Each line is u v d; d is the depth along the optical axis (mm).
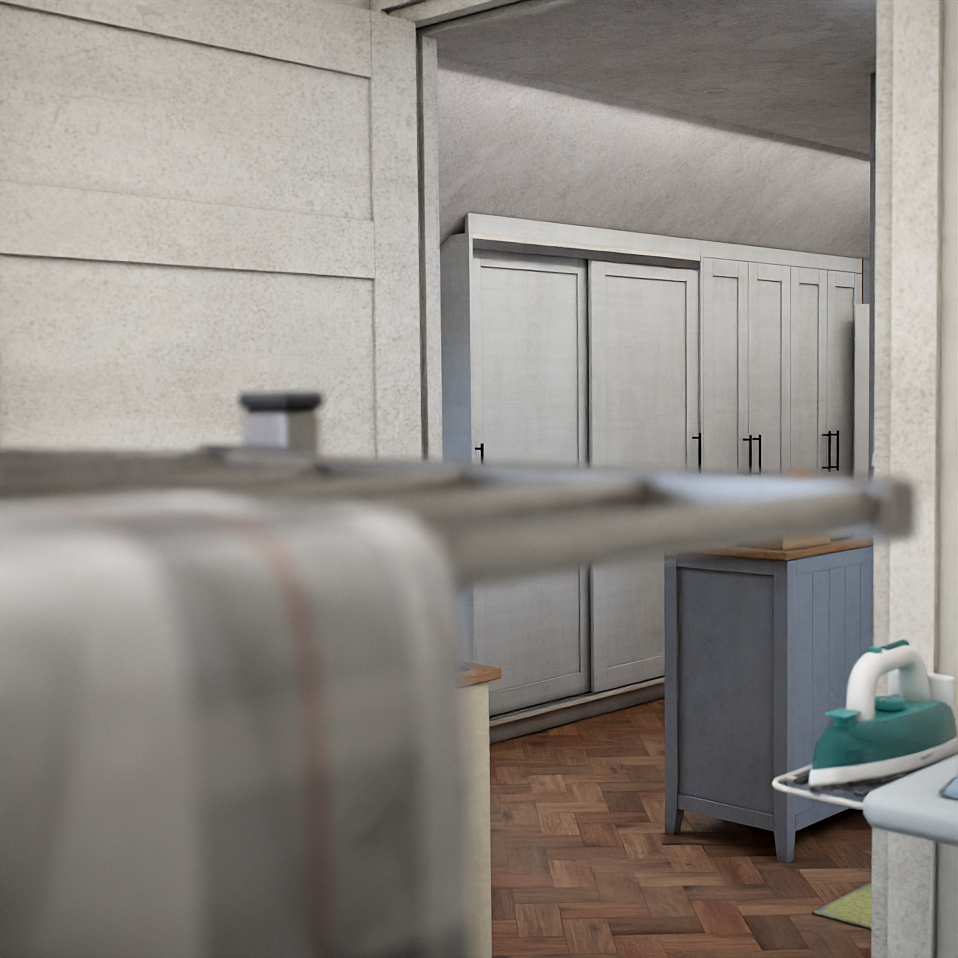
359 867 252
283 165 2390
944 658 1959
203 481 527
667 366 6130
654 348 6059
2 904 202
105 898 215
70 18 2094
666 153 5499
